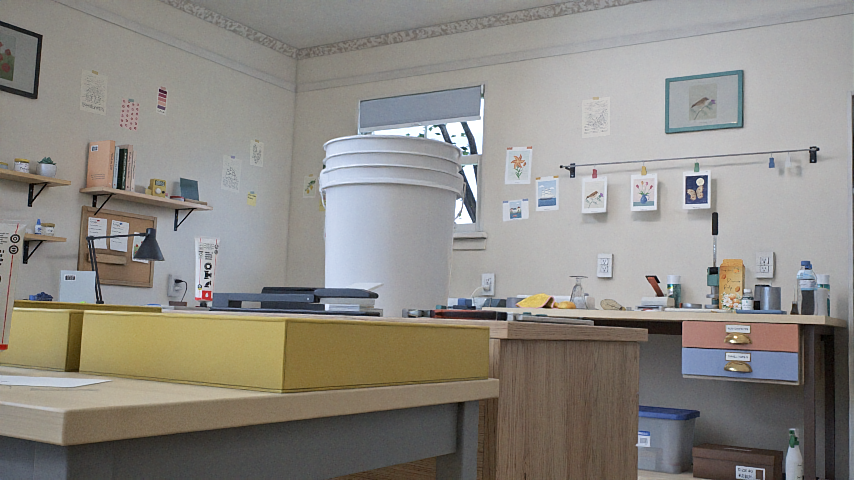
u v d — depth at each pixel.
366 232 1.732
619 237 4.274
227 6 4.760
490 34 4.783
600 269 4.282
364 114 5.178
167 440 0.726
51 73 4.023
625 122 4.318
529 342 1.318
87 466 0.648
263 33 5.186
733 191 4.006
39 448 0.653
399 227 1.729
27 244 3.901
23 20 3.907
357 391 0.905
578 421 1.480
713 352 3.303
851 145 3.460
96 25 4.238
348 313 1.424
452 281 4.753
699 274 4.050
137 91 4.443
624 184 4.288
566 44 4.513
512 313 1.461
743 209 3.974
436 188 1.769
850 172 3.452
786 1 3.967
